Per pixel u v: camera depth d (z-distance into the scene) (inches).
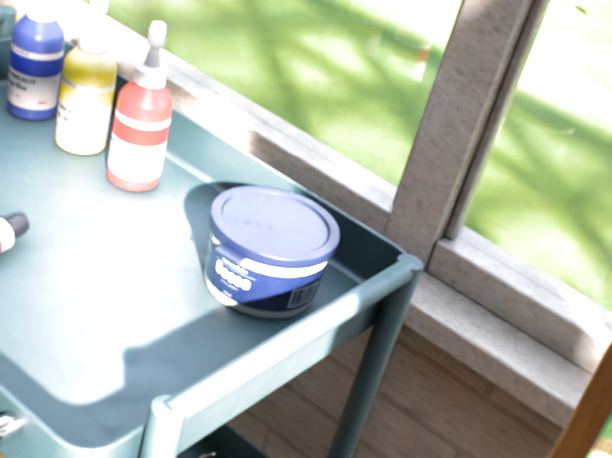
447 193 37.19
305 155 41.75
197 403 22.58
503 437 37.99
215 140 36.26
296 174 41.80
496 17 33.83
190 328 29.37
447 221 38.33
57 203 33.29
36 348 27.00
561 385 34.92
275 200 32.09
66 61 34.82
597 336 35.34
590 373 35.89
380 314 30.95
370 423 42.15
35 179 34.22
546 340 36.61
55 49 36.37
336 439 33.84
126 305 29.55
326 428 43.91
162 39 32.70
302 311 31.50
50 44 36.08
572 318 35.93
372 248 33.18
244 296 30.20
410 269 29.71
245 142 43.08
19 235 30.42
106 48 34.75
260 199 31.91
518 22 33.59
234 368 23.73
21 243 30.88
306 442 45.00
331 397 43.14
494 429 38.14
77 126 35.61
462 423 39.03
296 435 45.28
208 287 31.23
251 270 29.58
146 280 30.85
